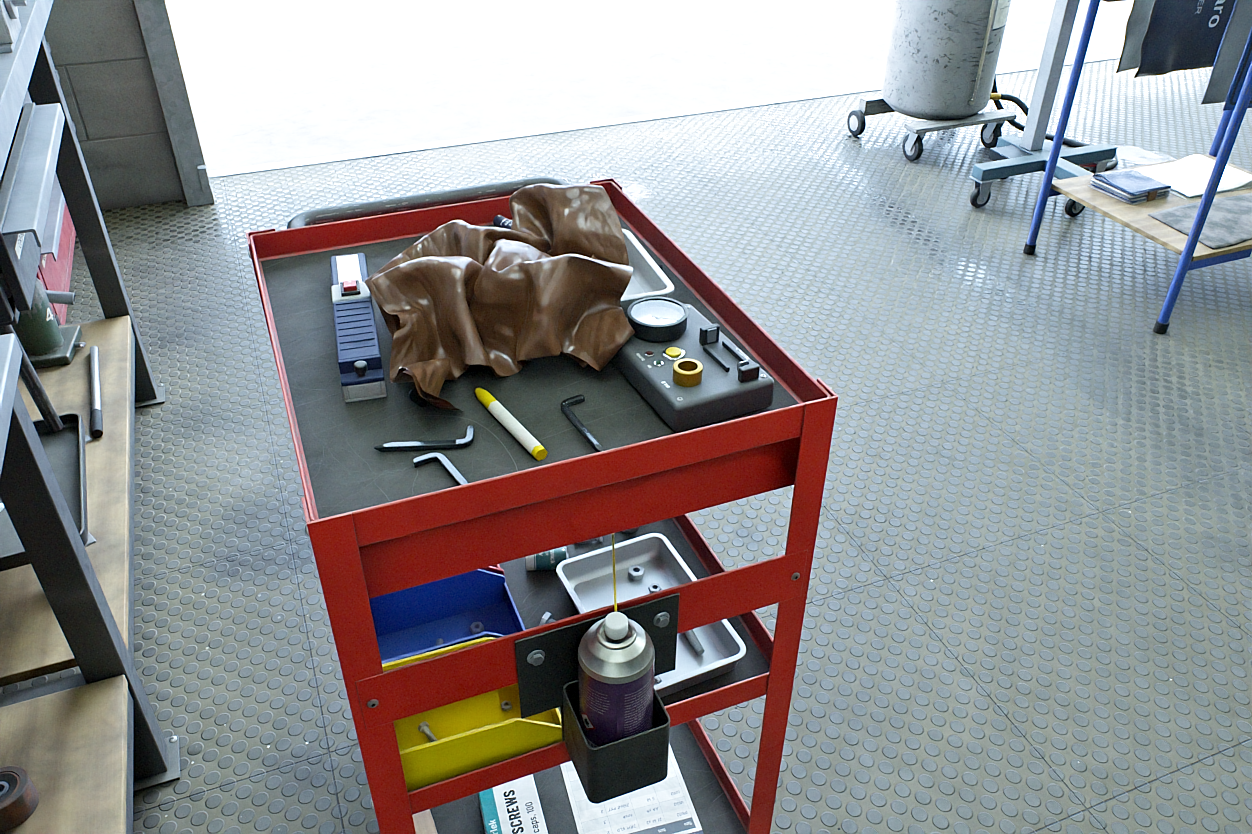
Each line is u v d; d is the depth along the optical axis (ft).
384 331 3.133
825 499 6.520
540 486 2.442
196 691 5.218
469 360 2.776
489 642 2.661
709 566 3.782
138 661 5.382
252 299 8.724
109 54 9.534
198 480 6.657
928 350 8.063
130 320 6.994
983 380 7.701
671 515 2.809
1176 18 8.065
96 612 4.156
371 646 2.506
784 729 3.463
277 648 5.460
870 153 11.711
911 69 11.159
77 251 9.491
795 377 2.822
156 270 9.172
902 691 5.235
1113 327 8.380
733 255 9.475
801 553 2.960
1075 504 6.488
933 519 6.361
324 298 3.309
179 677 5.293
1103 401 7.470
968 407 7.398
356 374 2.797
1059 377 7.740
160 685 5.249
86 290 8.848
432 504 2.344
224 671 5.327
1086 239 9.797
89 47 9.440
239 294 8.798
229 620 5.628
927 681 5.290
